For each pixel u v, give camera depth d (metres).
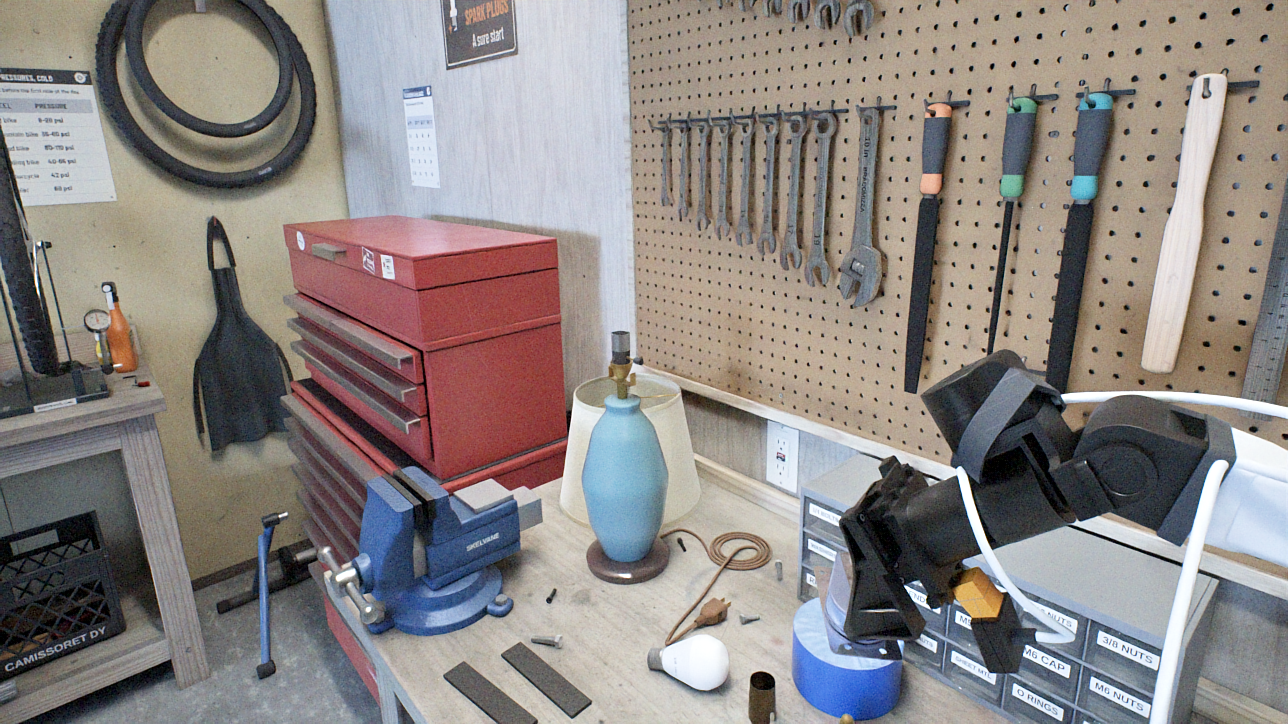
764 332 1.187
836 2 0.942
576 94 1.507
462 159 1.966
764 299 1.174
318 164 2.687
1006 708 0.800
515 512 1.053
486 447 1.419
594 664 0.898
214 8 2.379
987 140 0.853
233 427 2.620
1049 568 0.768
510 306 1.399
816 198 1.030
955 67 0.866
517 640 0.946
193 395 2.538
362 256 1.444
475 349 1.362
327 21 2.585
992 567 0.492
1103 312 0.791
